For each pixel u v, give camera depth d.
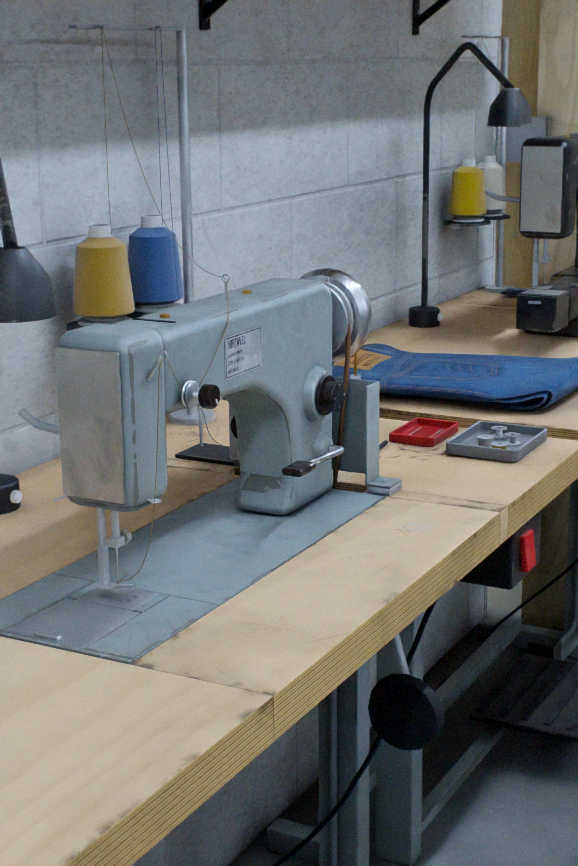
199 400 1.238
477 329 2.492
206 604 1.242
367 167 2.405
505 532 1.511
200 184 1.939
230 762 1.015
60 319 1.694
